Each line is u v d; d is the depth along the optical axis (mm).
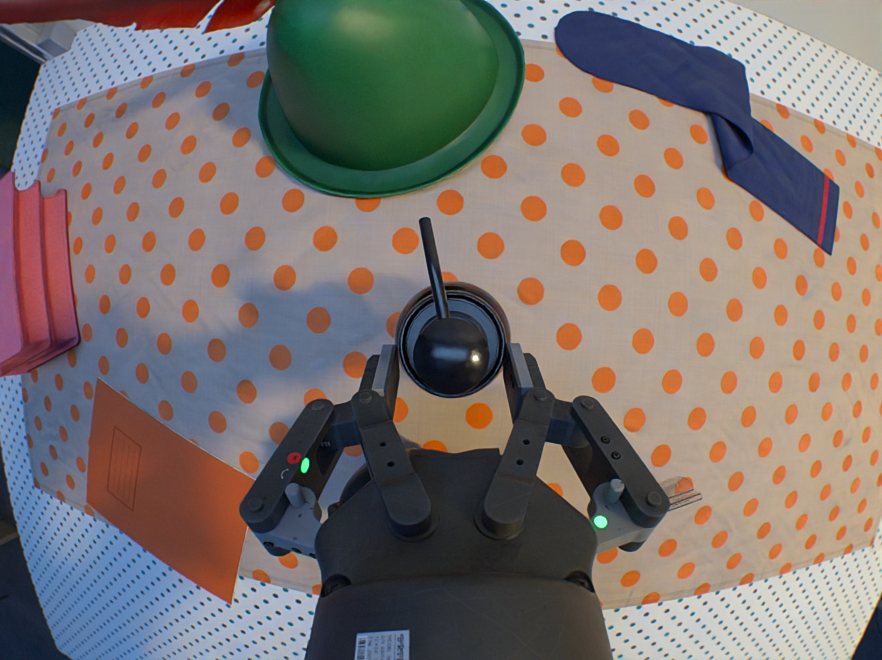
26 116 306
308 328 284
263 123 276
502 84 269
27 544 312
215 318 288
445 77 215
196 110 288
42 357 297
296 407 285
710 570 268
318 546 89
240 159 286
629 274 272
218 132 287
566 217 274
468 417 278
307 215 283
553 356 275
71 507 303
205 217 288
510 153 275
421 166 274
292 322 284
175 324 290
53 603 312
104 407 293
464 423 278
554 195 274
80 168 297
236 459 288
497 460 115
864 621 253
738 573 266
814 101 258
